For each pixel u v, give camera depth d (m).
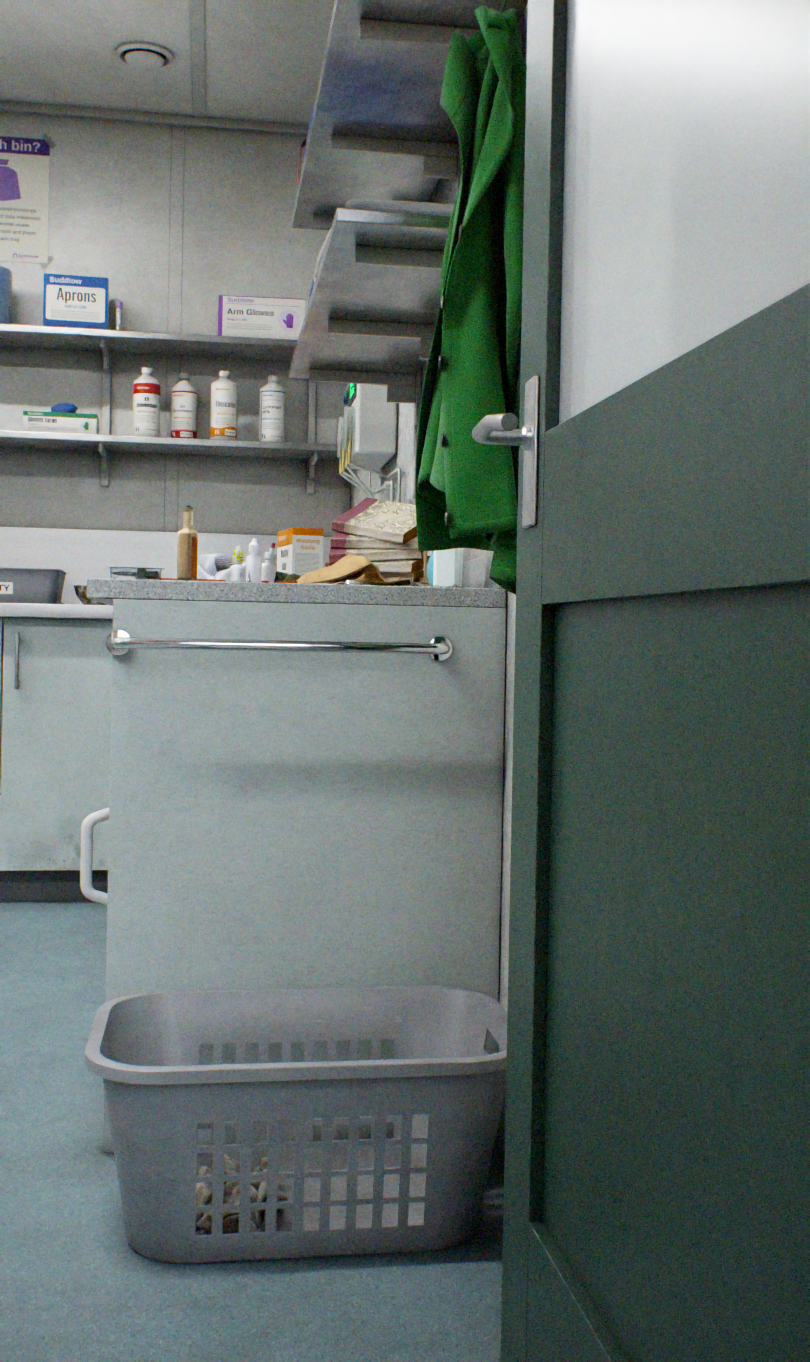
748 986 0.864
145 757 2.121
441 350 1.867
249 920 2.149
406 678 2.186
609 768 1.153
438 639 2.189
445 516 1.775
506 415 1.248
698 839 0.952
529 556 1.379
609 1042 1.139
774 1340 0.817
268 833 2.152
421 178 2.878
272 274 4.708
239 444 4.437
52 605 3.998
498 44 1.803
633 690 1.095
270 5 3.815
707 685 0.941
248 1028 2.059
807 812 0.787
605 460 1.135
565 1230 1.256
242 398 4.695
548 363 1.330
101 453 4.454
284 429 4.576
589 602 1.219
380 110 2.513
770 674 0.840
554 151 1.330
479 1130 1.790
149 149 4.639
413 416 3.297
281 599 2.153
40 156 4.581
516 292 1.765
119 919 2.117
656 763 1.039
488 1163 1.833
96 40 4.062
